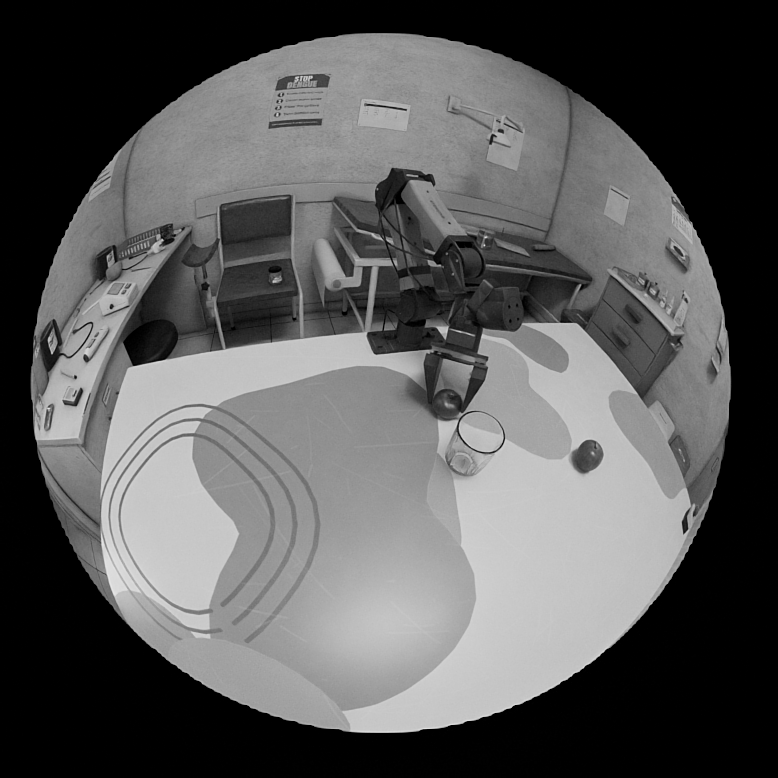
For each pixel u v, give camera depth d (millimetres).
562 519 435
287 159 1236
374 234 1154
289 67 691
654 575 277
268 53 432
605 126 765
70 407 382
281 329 1879
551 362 766
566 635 256
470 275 487
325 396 582
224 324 1862
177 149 869
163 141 750
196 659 175
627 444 576
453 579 361
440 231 476
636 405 695
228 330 1820
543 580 351
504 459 524
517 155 1476
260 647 244
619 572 329
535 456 534
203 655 191
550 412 625
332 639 278
